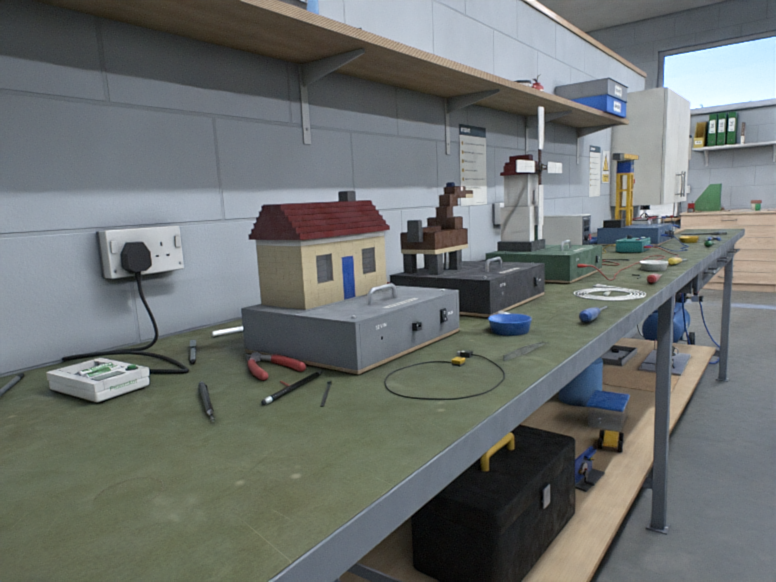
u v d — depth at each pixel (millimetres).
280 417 666
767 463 2302
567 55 2828
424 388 744
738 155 6432
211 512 465
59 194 948
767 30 6101
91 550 422
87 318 997
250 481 514
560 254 1545
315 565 412
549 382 787
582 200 3167
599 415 2371
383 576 1097
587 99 2616
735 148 6439
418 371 818
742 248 5937
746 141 6366
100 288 1012
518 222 1668
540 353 882
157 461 565
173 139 1109
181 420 671
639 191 3495
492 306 1149
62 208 953
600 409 2436
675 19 6592
